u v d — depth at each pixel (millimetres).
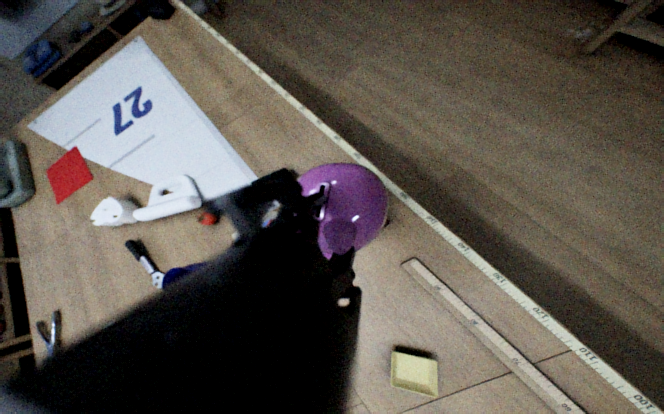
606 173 853
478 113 1045
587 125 908
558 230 855
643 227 787
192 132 704
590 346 756
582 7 1021
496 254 895
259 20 1672
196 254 588
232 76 712
